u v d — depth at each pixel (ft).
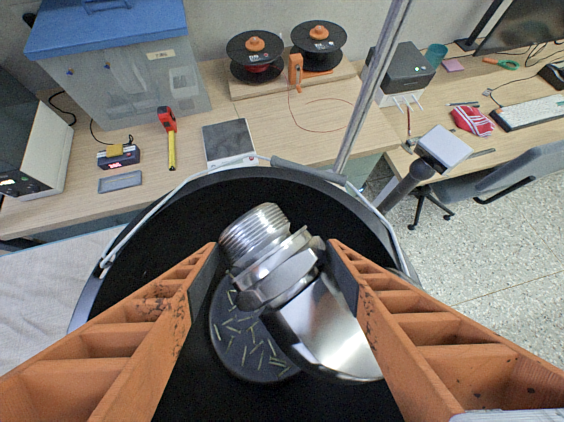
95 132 2.414
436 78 3.279
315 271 0.384
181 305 0.242
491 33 2.534
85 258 1.634
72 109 2.575
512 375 0.173
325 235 1.038
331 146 2.271
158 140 2.349
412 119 2.938
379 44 0.986
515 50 3.530
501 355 0.167
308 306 0.337
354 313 0.273
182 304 0.245
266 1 2.570
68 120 2.500
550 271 4.396
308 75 2.616
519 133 2.803
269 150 2.264
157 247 0.894
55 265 1.616
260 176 0.876
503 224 4.832
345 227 0.888
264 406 1.055
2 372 1.343
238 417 0.956
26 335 1.426
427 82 2.791
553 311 4.093
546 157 2.412
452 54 3.517
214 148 2.204
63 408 0.169
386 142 2.280
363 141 2.291
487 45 2.662
